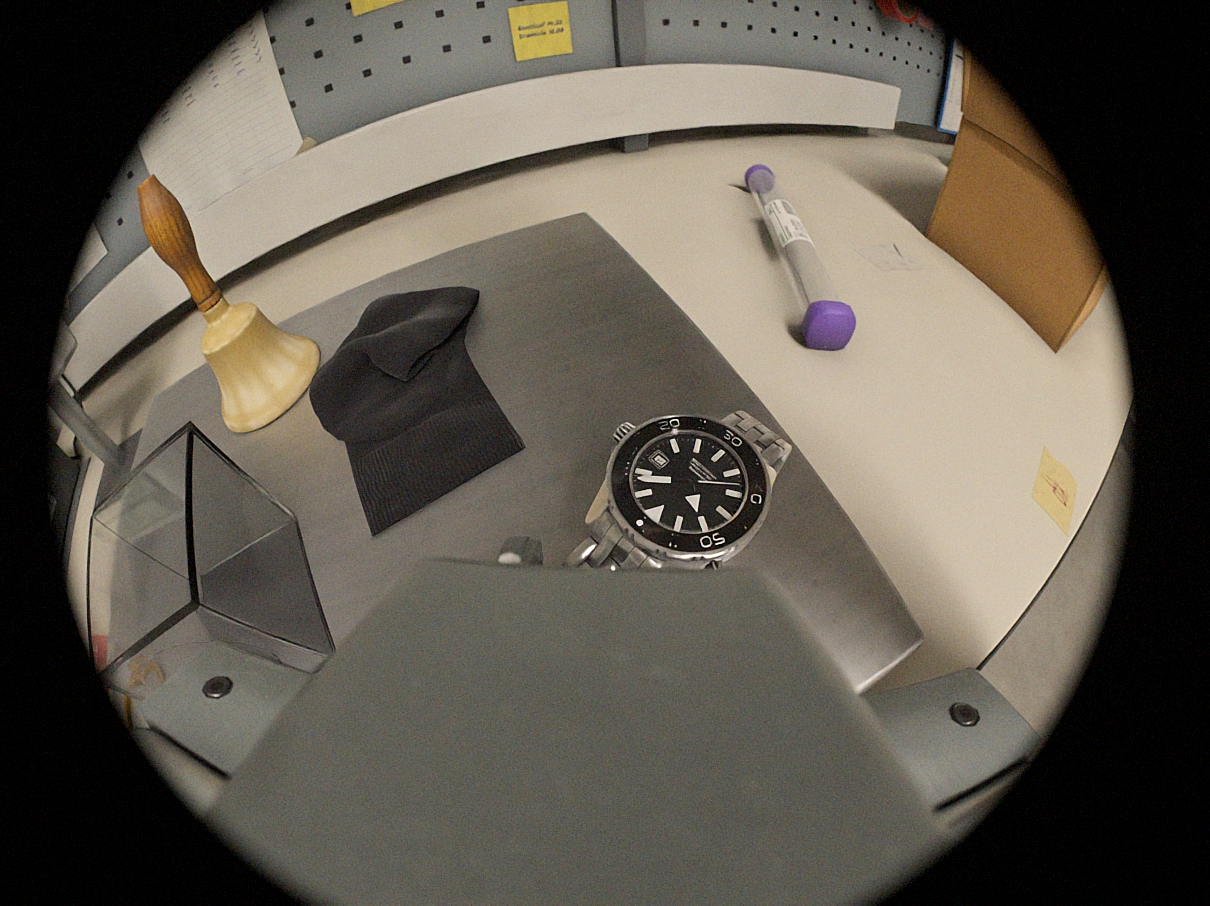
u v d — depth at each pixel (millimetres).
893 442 248
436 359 224
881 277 352
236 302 443
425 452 193
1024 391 262
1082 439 226
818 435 256
